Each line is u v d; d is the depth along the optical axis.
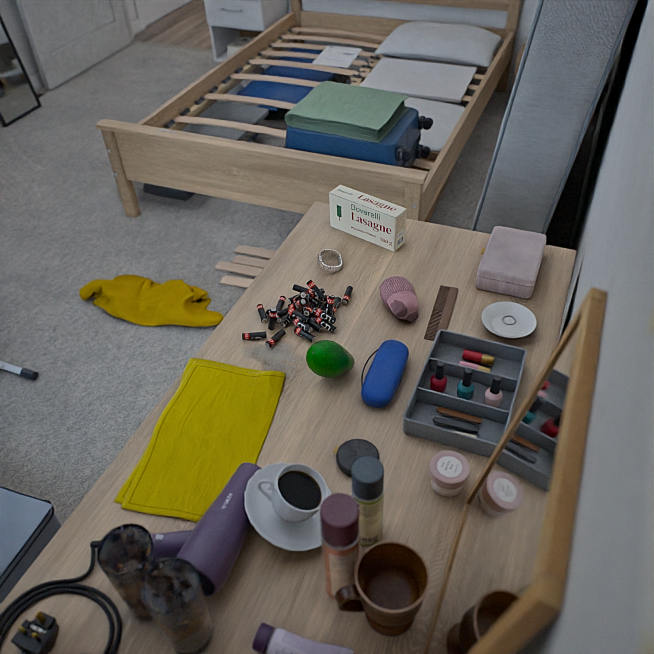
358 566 0.824
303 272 1.456
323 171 2.473
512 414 1.132
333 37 4.142
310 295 1.335
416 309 1.297
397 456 1.075
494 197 1.868
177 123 3.175
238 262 2.734
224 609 0.895
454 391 1.172
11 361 2.353
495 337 1.277
